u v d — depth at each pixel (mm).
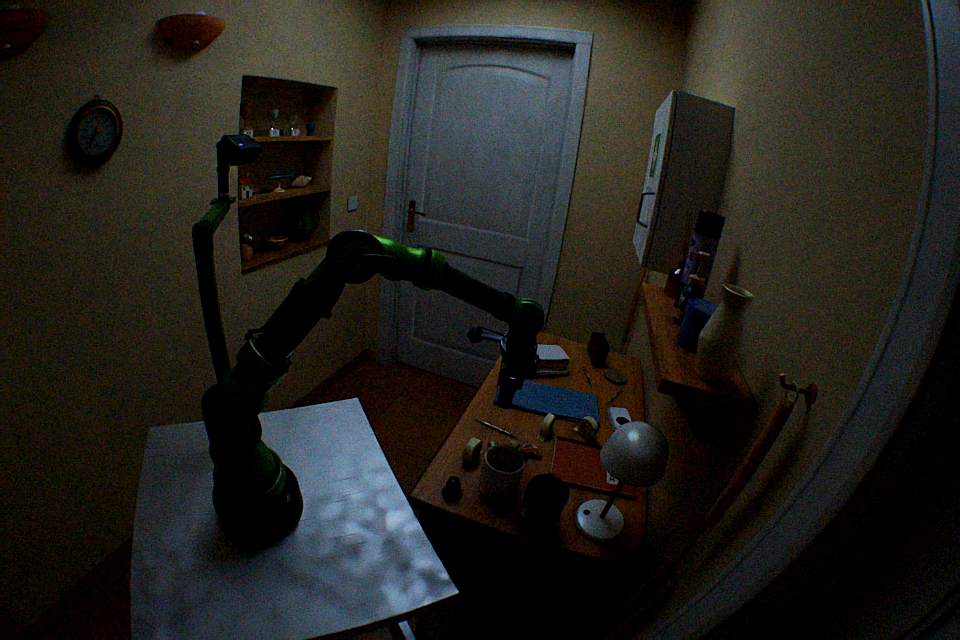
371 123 1947
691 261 653
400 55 1756
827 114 282
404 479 1688
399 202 2135
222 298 1337
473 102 1824
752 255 534
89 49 493
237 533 492
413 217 2182
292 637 370
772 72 437
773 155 462
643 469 537
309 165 1815
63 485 662
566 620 719
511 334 675
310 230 1820
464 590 800
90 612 587
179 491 542
